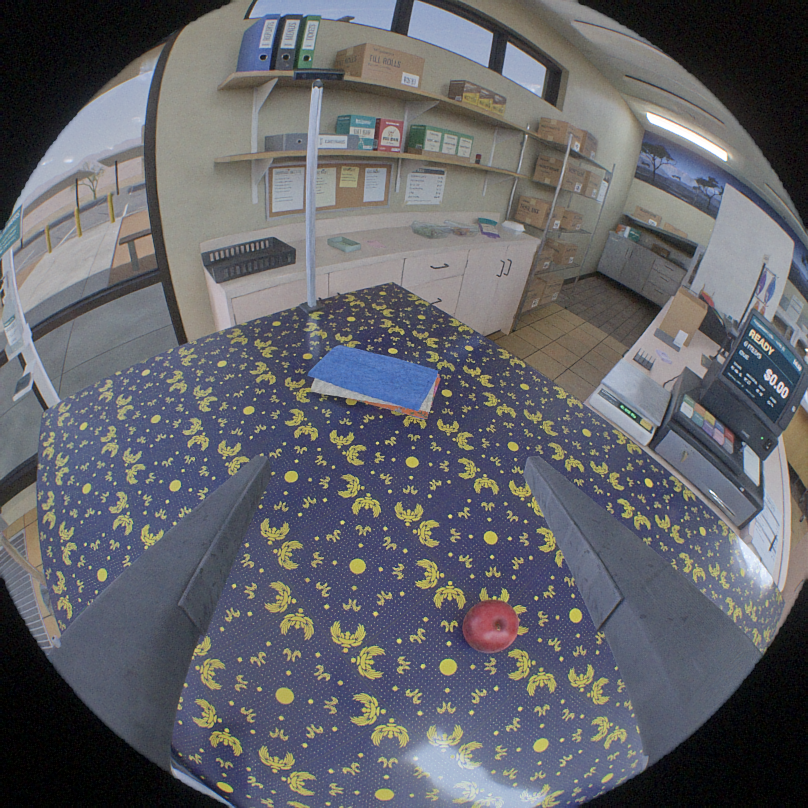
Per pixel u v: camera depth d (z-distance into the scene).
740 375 0.596
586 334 3.144
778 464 0.774
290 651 0.341
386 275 1.508
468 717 0.296
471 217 2.197
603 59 1.434
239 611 0.366
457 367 0.831
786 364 0.458
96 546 0.363
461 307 2.095
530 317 3.198
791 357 0.438
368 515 0.511
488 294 2.221
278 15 0.469
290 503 0.506
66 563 0.315
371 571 0.444
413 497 0.546
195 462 0.529
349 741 0.260
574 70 1.667
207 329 1.450
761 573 0.404
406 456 0.608
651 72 1.100
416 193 1.776
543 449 0.659
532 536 0.510
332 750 0.246
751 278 1.466
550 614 0.410
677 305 1.316
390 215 1.754
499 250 1.986
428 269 1.672
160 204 0.940
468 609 0.414
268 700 0.284
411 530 0.500
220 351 0.770
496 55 1.392
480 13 0.972
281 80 0.791
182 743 0.185
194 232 1.125
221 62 0.651
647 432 0.729
